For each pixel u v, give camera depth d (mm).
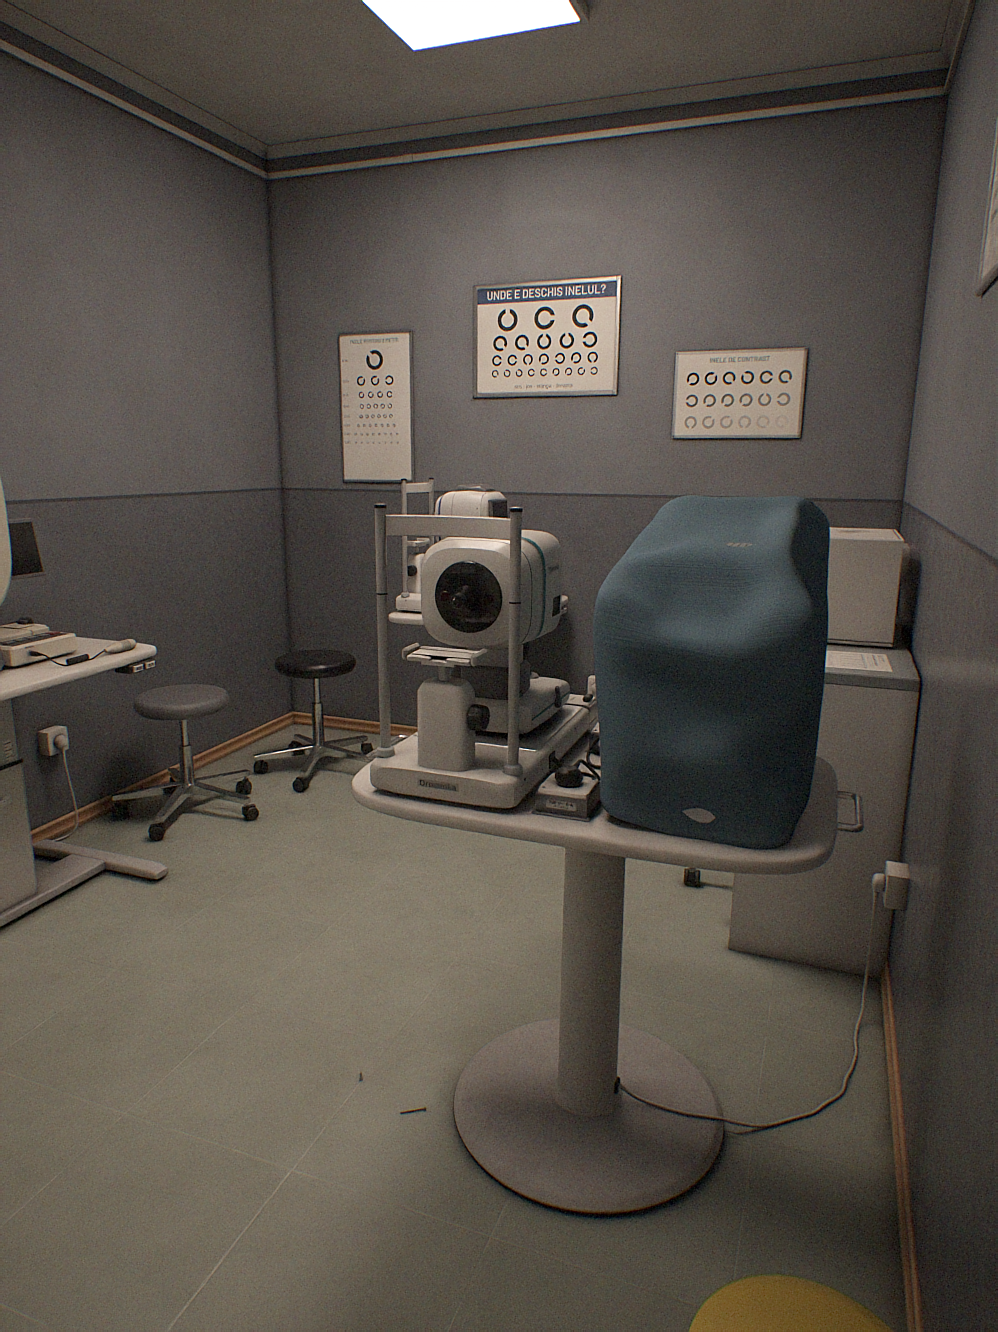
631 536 3644
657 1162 1639
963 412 1815
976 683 1367
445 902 2662
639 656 1295
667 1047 1964
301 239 3894
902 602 2867
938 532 2054
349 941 2444
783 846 1326
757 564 1320
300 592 4285
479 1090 1824
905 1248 1473
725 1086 1887
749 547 1380
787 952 2357
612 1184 1590
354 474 4033
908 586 2704
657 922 2554
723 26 2745
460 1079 1871
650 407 3508
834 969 2320
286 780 3660
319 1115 1797
